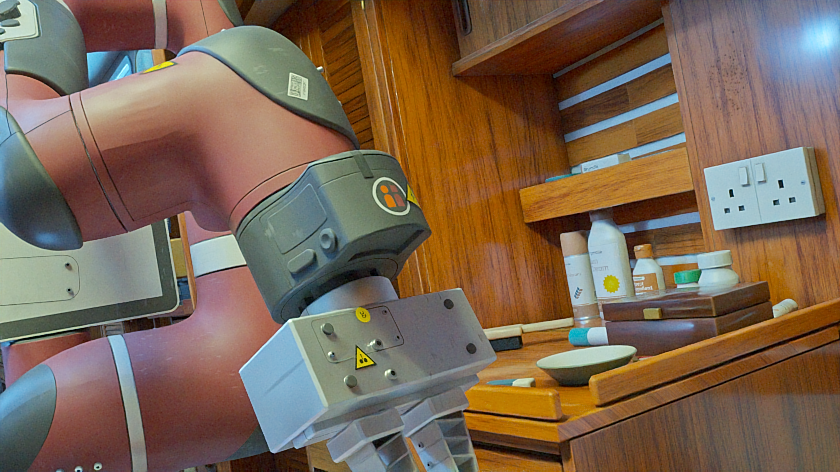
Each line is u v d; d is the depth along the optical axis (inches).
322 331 14.85
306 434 14.55
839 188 37.72
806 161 37.93
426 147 53.58
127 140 16.64
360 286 16.24
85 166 16.44
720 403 30.89
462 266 54.02
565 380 32.24
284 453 76.36
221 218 17.95
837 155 37.60
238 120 16.94
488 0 52.54
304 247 15.92
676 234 50.88
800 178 38.14
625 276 52.01
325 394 14.09
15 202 16.22
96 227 17.19
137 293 31.22
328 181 15.55
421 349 16.12
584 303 55.32
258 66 17.36
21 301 29.42
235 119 16.95
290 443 15.17
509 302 55.83
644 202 53.44
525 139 58.42
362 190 15.58
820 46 37.60
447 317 17.12
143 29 30.26
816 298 39.39
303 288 16.09
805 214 38.16
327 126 17.38
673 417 29.37
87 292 30.44
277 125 16.90
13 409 25.77
